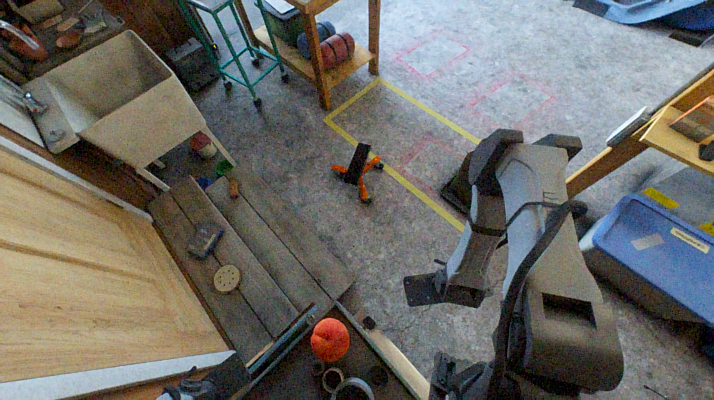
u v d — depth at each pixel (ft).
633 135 3.834
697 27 7.229
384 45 8.342
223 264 4.471
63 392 1.630
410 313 4.978
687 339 4.456
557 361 0.719
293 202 6.201
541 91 7.017
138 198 5.289
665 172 5.200
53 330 1.927
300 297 4.702
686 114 3.075
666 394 4.174
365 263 5.451
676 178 4.847
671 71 6.944
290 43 7.585
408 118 6.997
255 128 7.293
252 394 1.952
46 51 4.526
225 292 4.206
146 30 7.256
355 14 9.172
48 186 3.129
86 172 4.217
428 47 8.131
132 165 4.678
